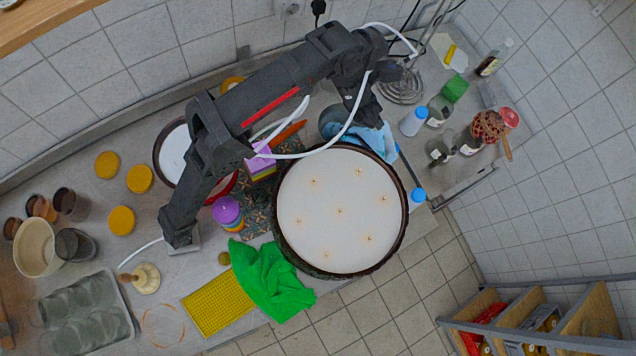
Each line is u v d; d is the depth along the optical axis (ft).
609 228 2.694
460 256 5.660
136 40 1.937
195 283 2.347
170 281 2.317
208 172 1.548
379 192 2.443
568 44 2.427
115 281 2.162
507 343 3.504
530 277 4.317
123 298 2.201
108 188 2.453
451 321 4.722
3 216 2.157
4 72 1.367
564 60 2.563
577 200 3.071
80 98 2.067
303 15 2.648
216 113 1.290
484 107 3.330
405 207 2.345
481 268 5.578
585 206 2.973
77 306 2.081
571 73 2.552
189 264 2.386
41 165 2.304
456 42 3.608
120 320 2.128
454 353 5.058
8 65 1.352
